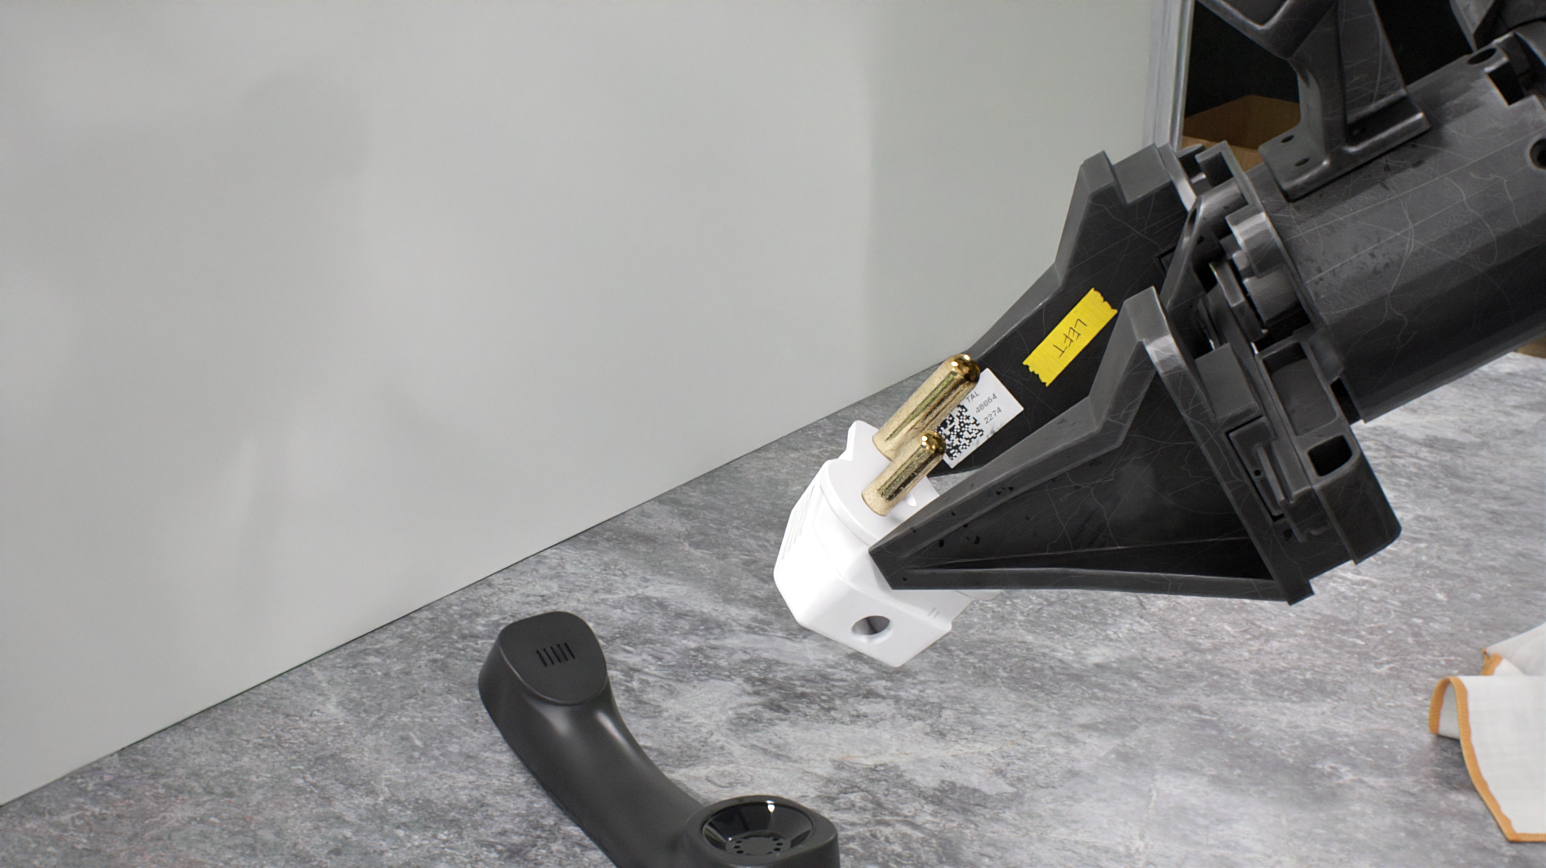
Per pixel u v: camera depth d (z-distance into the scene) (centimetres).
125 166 85.9
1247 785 91.8
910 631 47.4
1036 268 143.3
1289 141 45.1
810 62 118.7
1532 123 42.0
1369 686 99.7
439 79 97.8
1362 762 93.6
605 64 106.0
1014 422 50.2
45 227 83.7
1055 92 139.6
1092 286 49.3
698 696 98.0
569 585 108.0
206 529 93.7
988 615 105.6
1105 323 49.5
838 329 127.2
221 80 88.4
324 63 92.4
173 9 85.8
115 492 89.5
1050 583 44.6
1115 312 49.5
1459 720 93.1
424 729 95.1
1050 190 142.2
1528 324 43.4
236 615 96.3
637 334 113.1
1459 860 86.9
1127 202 48.6
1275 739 95.3
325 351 96.5
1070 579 44.4
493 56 100.0
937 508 44.7
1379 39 43.4
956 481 120.2
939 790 91.1
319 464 97.9
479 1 98.5
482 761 92.7
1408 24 342.9
